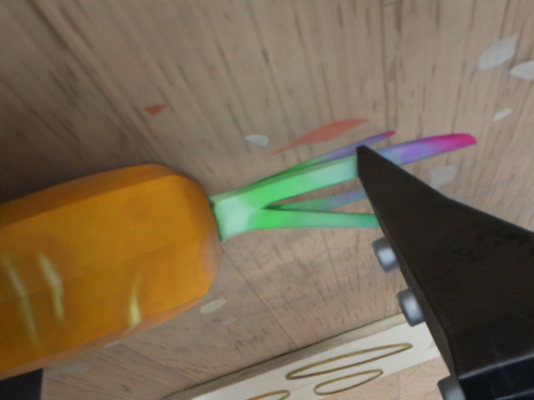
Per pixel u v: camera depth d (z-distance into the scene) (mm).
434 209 123
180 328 279
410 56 153
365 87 160
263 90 147
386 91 164
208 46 127
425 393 798
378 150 164
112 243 139
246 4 120
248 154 170
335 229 237
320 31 135
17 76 116
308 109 160
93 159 149
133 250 140
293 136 170
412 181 135
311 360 391
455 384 120
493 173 237
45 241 135
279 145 172
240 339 324
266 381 402
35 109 126
